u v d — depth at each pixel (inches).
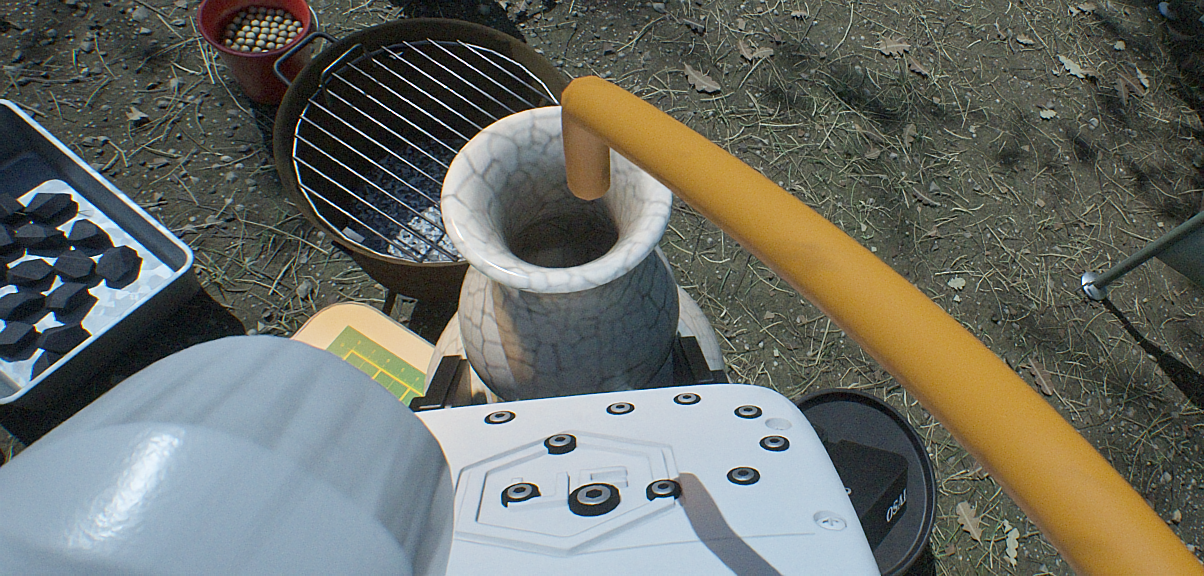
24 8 45.58
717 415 6.43
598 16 59.06
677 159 2.55
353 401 2.09
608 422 6.24
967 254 59.82
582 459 5.72
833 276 2.12
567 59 56.39
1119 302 62.53
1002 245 61.07
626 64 57.83
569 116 3.05
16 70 43.75
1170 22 83.14
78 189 41.69
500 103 37.21
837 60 64.77
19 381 37.06
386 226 39.81
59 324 38.66
